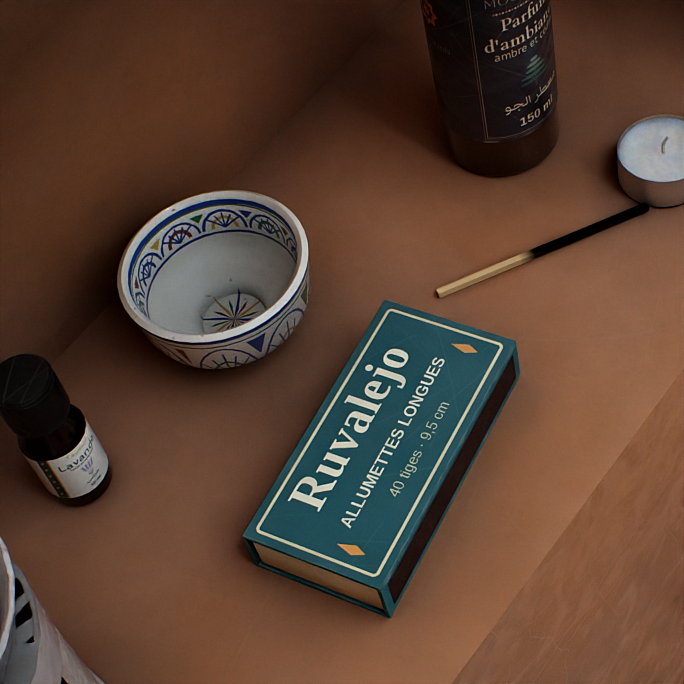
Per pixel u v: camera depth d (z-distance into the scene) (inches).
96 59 21.61
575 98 25.66
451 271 23.87
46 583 21.54
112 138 22.63
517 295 23.45
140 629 20.96
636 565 25.12
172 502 22.06
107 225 23.41
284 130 26.05
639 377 22.33
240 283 23.76
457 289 23.60
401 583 20.54
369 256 24.24
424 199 24.78
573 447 21.79
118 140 22.76
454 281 23.59
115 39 21.75
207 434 22.67
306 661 20.39
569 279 23.51
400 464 20.93
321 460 21.12
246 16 23.97
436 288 23.71
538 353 22.79
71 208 22.56
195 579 21.30
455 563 20.96
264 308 23.64
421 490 20.66
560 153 25.00
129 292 22.31
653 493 24.06
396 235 24.42
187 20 22.86
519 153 24.40
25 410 20.13
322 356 23.23
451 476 21.09
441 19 22.25
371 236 24.47
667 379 22.25
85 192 22.66
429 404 21.44
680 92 25.46
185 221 23.33
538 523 21.16
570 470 21.58
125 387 23.34
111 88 22.13
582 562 22.55
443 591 20.74
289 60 25.42
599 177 24.61
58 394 20.48
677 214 23.98
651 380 22.28
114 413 23.09
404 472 20.85
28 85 20.74
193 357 22.12
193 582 21.27
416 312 22.39
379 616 20.64
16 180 21.36
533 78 23.27
